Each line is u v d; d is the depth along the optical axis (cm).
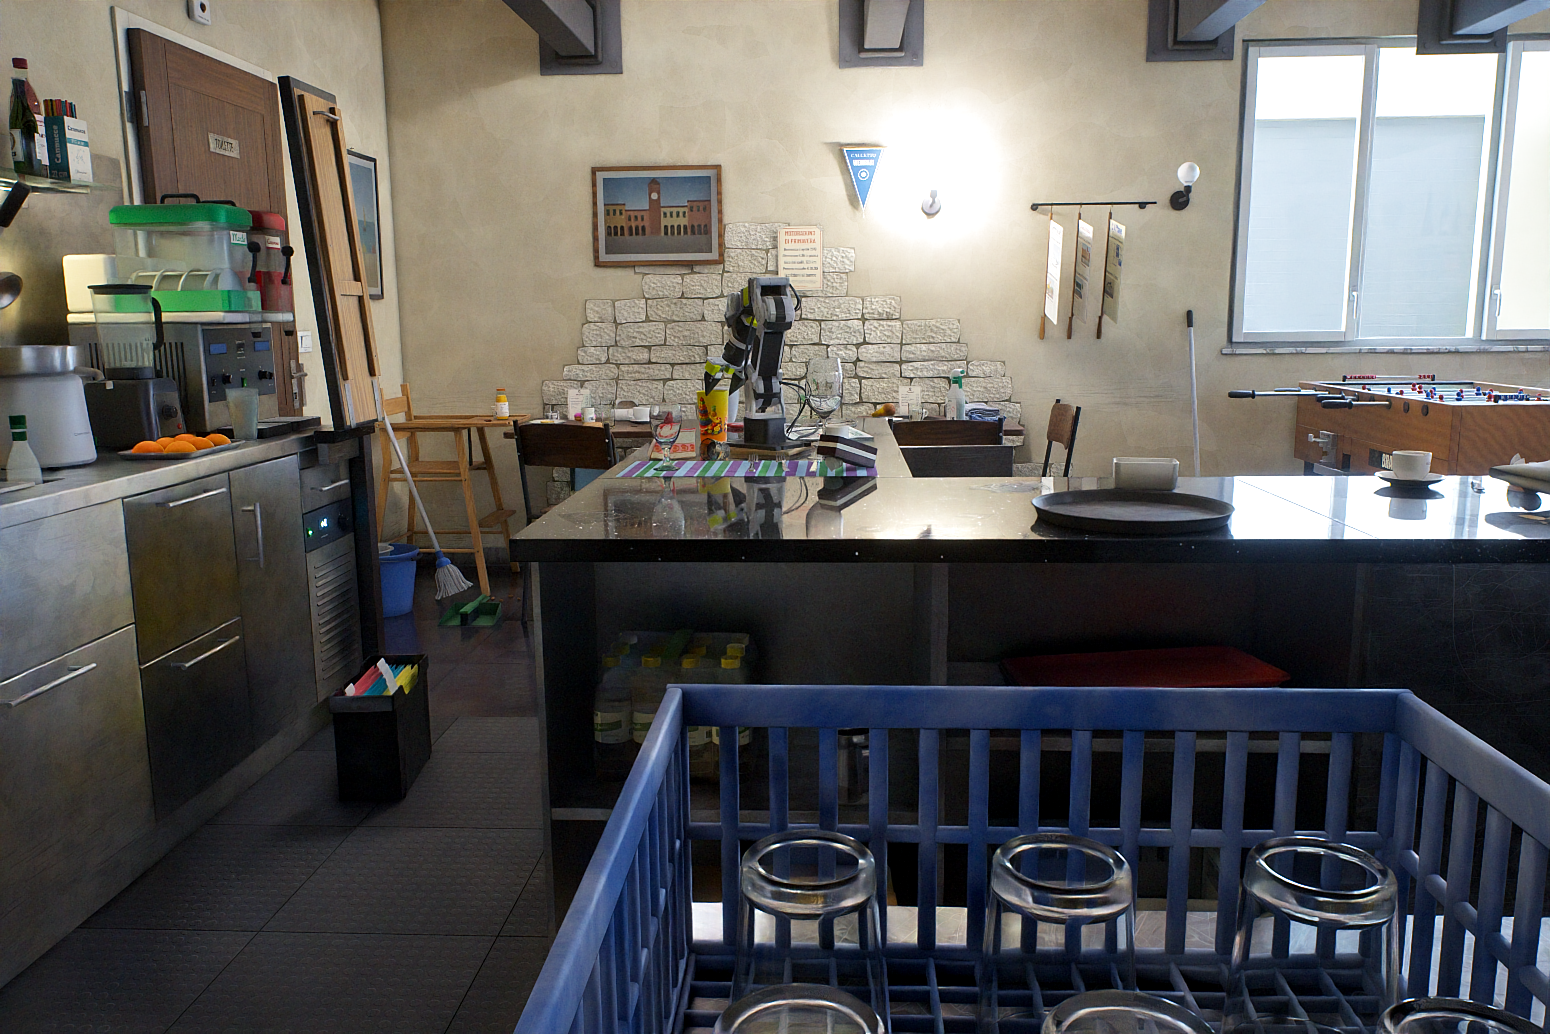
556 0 467.9
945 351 563.0
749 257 560.8
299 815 297.2
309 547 335.9
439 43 552.5
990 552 164.8
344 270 339.3
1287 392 517.5
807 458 256.8
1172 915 56.9
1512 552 160.8
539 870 266.4
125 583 249.0
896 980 58.0
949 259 556.4
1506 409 411.0
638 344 570.2
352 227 343.9
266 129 430.9
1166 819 214.7
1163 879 211.1
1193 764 55.6
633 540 167.4
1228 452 564.6
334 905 251.6
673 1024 52.7
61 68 325.1
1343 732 55.0
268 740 311.5
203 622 279.6
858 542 165.6
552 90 553.3
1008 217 551.6
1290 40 536.5
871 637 212.0
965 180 549.8
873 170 549.7
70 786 231.0
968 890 57.4
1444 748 50.1
